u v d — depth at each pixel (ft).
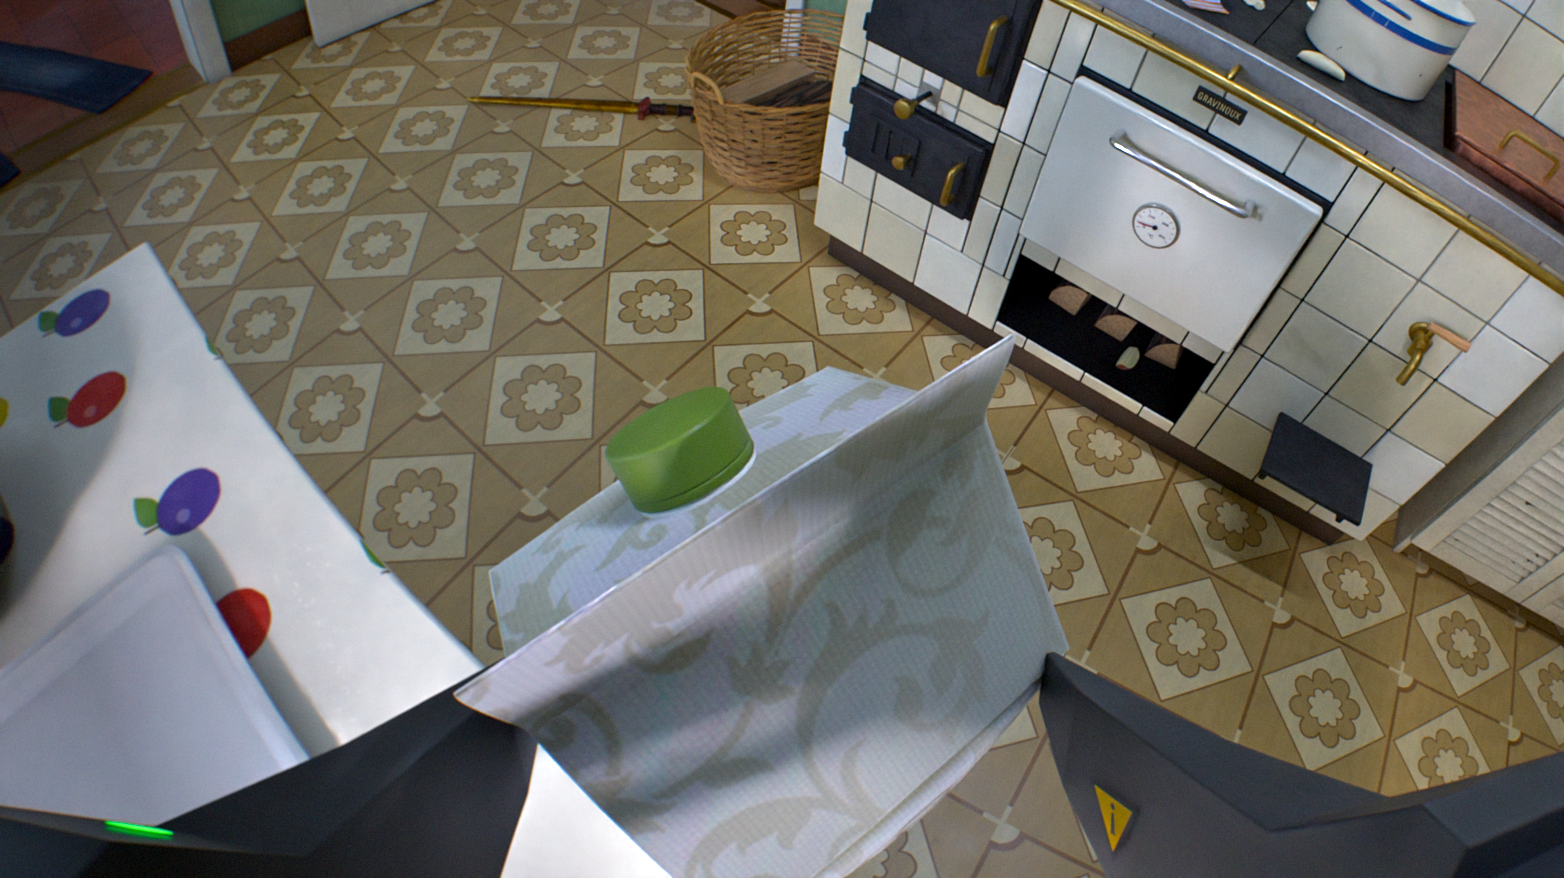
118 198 3.058
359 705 0.897
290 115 4.218
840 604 0.296
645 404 4.114
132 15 3.962
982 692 0.360
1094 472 4.992
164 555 0.800
